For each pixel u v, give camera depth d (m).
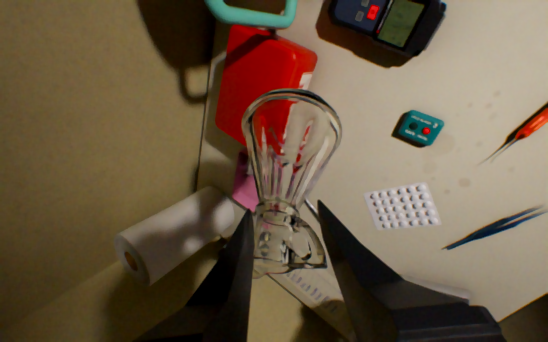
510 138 0.291
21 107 0.321
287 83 0.336
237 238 0.126
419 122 0.324
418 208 0.370
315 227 0.494
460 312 0.073
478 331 0.073
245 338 0.120
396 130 0.353
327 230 0.128
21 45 0.295
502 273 0.344
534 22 0.253
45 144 0.361
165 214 0.520
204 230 0.548
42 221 0.413
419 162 0.351
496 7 0.263
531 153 0.286
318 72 0.386
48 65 0.321
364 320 0.101
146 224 0.490
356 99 0.369
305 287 0.570
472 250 0.353
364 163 0.395
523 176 0.297
